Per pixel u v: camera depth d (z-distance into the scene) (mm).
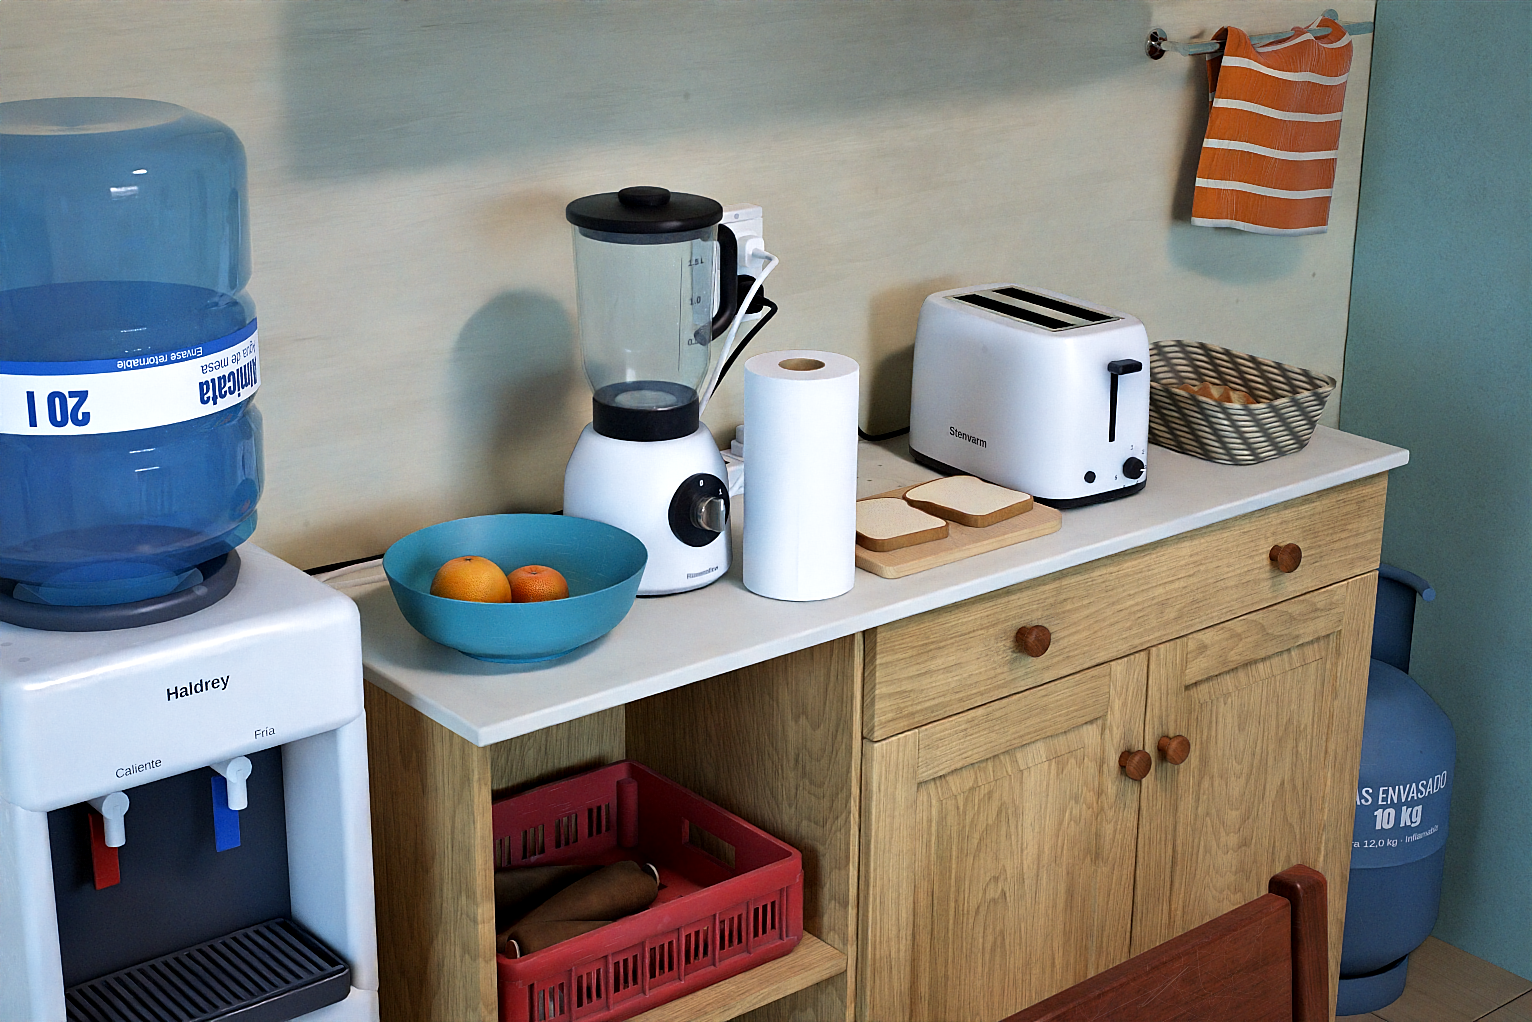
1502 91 3075
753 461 2267
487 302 2410
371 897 2059
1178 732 2650
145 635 1885
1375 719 3106
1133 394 2551
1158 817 2666
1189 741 2625
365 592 2305
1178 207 3050
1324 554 2741
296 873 2117
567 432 2517
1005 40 2779
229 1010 1978
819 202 2660
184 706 1886
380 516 2394
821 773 2397
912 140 2726
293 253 2255
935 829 2434
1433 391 3250
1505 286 3129
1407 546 3335
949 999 2518
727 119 2547
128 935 2040
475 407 2434
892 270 2758
